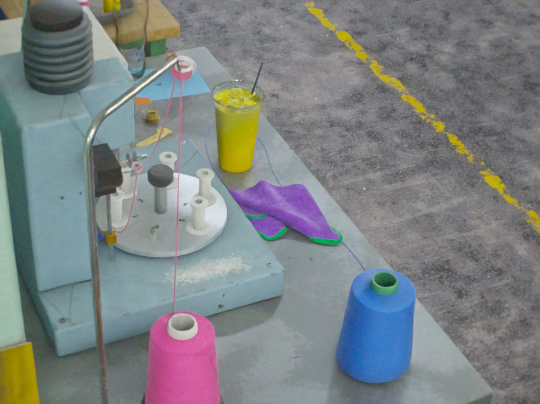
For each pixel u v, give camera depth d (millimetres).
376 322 1581
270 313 1774
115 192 1676
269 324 1753
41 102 1559
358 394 1640
